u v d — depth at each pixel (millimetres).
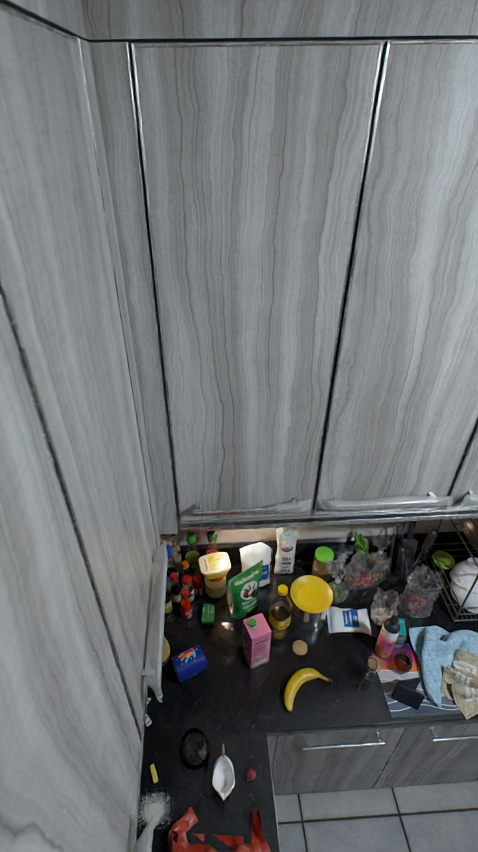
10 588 314
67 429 457
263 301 863
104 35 625
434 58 658
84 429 520
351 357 947
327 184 749
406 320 903
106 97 664
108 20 616
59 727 399
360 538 1813
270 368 951
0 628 297
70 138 510
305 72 659
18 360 344
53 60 459
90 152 604
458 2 626
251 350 924
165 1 608
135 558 825
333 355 942
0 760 290
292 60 650
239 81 661
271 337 909
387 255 824
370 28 637
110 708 588
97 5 607
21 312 353
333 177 743
